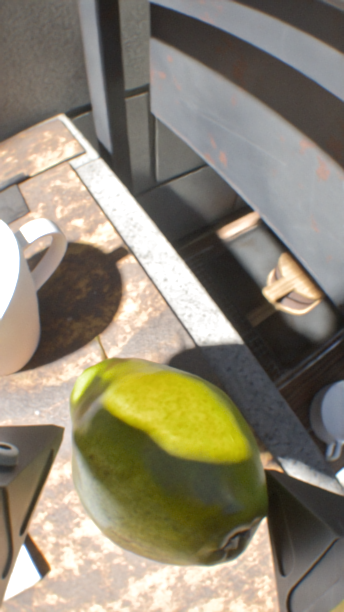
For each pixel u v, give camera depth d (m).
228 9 0.115
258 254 0.685
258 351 0.626
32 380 0.210
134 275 0.241
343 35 0.082
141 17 0.274
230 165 0.268
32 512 0.072
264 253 0.687
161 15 0.208
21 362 0.199
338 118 0.151
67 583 0.158
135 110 0.396
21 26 0.217
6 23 0.205
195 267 0.674
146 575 0.164
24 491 0.063
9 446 0.064
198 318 0.235
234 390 0.216
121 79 0.317
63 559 0.165
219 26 0.128
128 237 0.260
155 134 0.456
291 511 0.078
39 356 0.217
